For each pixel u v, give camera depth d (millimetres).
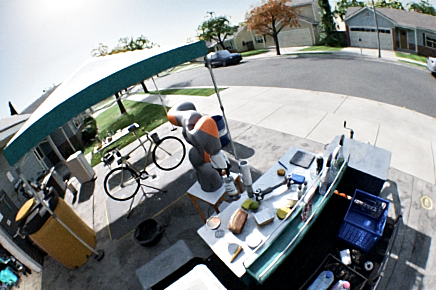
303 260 1058
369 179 1093
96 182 4234
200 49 2207
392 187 1544
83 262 2009
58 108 1407
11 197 2083
